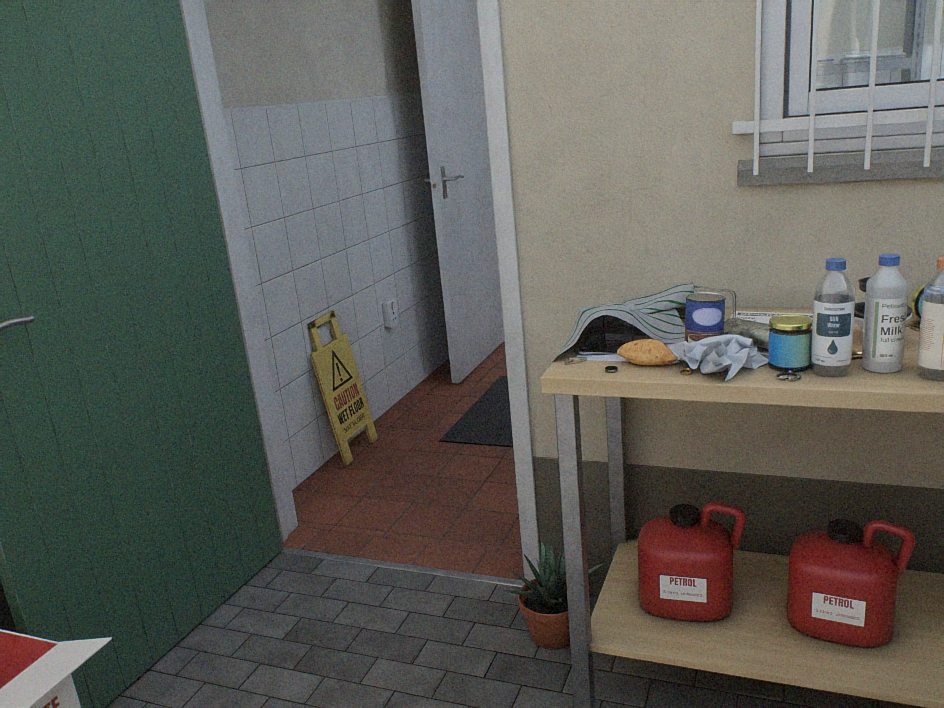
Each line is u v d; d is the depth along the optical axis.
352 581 2.469
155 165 2.094
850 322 1.385
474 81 4.118
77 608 1.929
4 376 1.731
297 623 2.294
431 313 4.238
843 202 1.740
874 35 1.580
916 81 1.665
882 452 1.882
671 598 1.791
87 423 1.933
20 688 1.434
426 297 4.176
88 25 1.888
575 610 1.724
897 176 1.664
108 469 1.996
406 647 2.148
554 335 2.082
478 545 2.600
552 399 2.144
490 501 2.872
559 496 2.230
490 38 1.880
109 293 1.976
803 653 1.675
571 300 2.034
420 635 2.191
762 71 1.726
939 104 1.648
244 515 2.481
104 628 2.005
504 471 3.089
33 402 1.797
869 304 1.394
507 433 3.408
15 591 1.776
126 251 2.019
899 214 1.709
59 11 1.816
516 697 1.939
